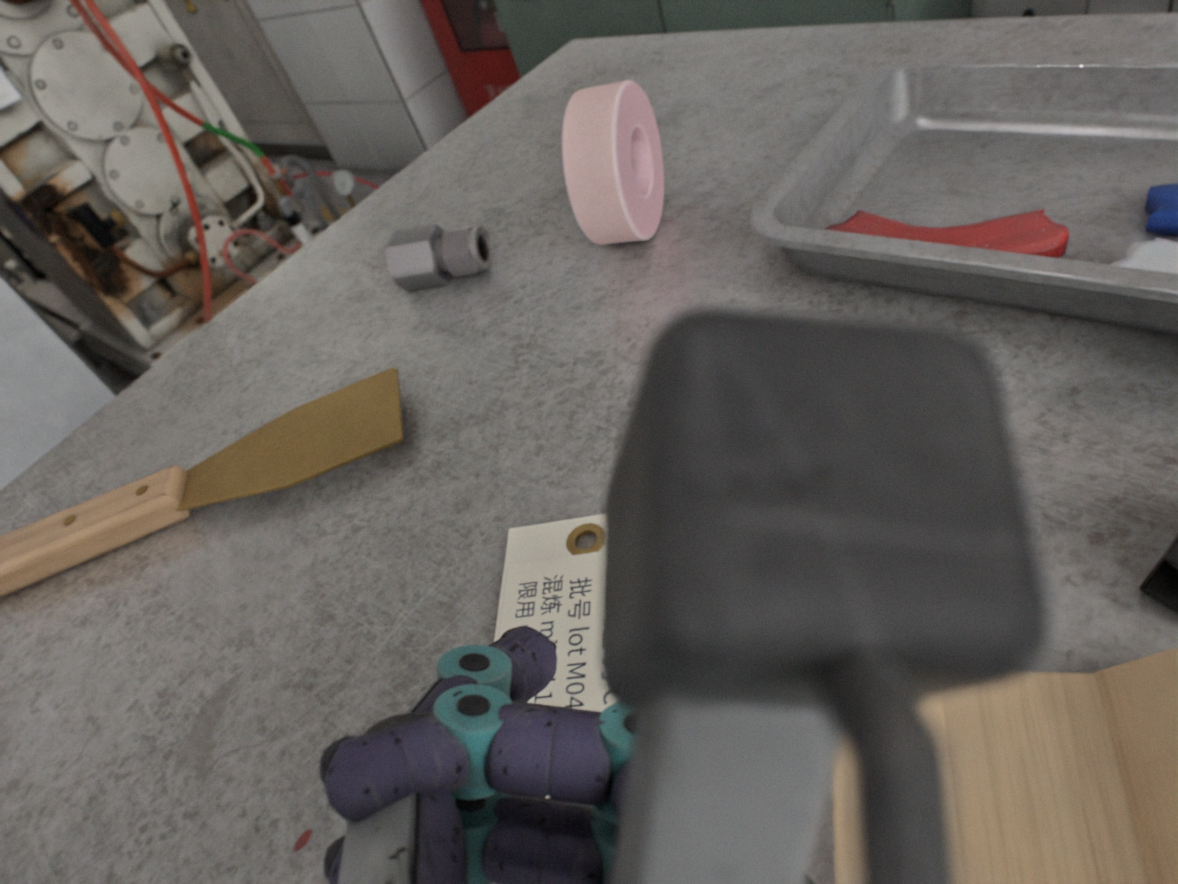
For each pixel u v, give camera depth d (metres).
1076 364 0.231
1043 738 0.155
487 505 0.266
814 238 0.269
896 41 0.423
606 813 0.121
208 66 2.986
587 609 0.221
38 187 1.606
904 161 0.329
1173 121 0.286
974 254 0.238
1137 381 0.220
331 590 0.260
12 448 1.593
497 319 0.346
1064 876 0.138
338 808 0.111
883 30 0.438
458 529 0.262
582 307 0.332
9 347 1.538
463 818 0.126
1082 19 0.379
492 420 0.297
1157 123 0.290
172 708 0.245
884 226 0.286
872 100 0.334
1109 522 0.193
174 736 0.237
